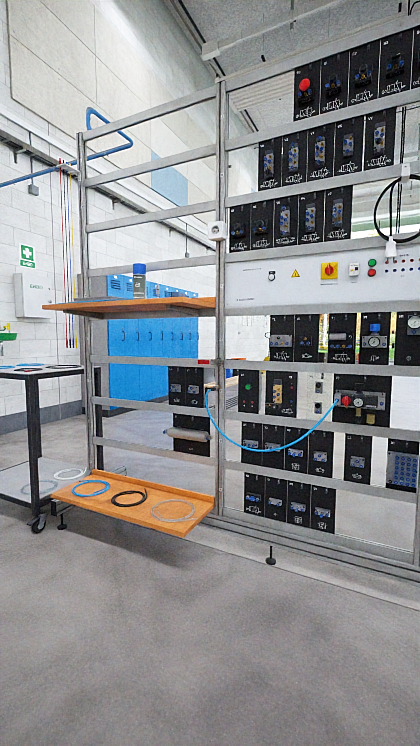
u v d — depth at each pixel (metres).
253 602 1.350
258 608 1.320
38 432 2.460
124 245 5.239
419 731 0.908
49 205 4.047
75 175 4.239
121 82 4.972
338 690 1.014
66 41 4.111
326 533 1.459
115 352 4.444
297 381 1.468
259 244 1.485
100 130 1.800
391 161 1.243
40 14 3.796
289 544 1.526
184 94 6.547
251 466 1.586
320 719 0.937
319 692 1.008
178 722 0.929
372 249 1.295
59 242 4.194
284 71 1.374
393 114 1.228
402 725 0.922
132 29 5.178
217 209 1.539
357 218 14.127
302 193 1.384
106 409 4.436
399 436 1.303
